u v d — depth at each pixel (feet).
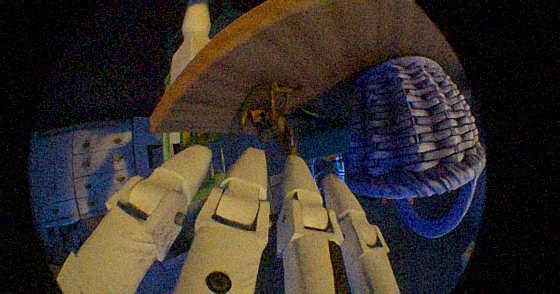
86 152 2.201
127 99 2.749
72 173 1.693
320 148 1.147
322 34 0.213
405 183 0.219
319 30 0.200
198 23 0.495
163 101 0.437
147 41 1.413
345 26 0.170
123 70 1.720
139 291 2.993
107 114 2.723
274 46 0.260
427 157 0.172
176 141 4.891
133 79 2.195
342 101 0.694
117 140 3.152
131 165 3.593
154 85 2.857
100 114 2.469
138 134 3.695
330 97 0.627
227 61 0.288
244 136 8.526
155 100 3.548
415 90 0.181
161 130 0.571
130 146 3.605
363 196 8.120
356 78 0.423
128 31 0.898
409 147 0.217
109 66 1.317
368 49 0.233
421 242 4.076
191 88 0.358
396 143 0.255
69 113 1.244
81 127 2.060
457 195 2.192
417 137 0.192
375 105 0.311
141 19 0.837
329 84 0.485
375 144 0.316
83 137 2.072
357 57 0.285
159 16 1.001
